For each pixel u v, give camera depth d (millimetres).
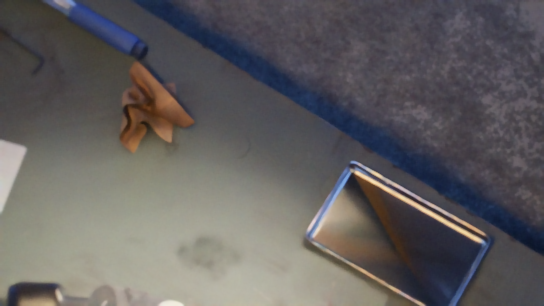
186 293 2010
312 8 2857
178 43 2149
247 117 2105
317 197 2060
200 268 2023
